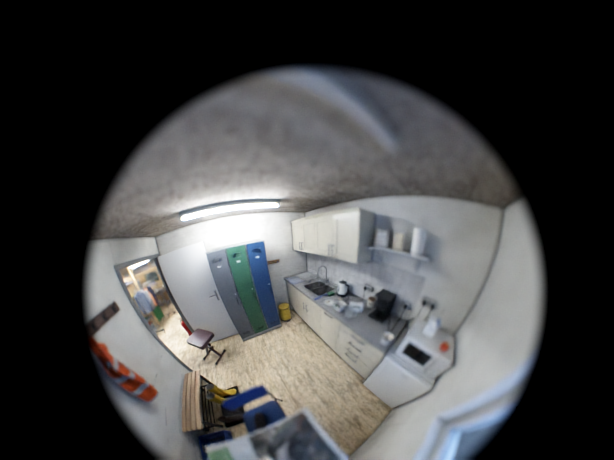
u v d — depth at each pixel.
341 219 1.167
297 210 1.917
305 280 2.353
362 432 0.699
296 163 0.463
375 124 0.123
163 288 2.631
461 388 0.225
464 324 0.556
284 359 1.716
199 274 1.363
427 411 0.344
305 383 1.357
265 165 0.433
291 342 2.047
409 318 1.129
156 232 0.632
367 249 1.253
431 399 0.410
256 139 0.212
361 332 1.100
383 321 1.211
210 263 1.227
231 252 1.361
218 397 0.807
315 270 2.517
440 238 0.642
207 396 0.728
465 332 0.489
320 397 1.169
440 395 0.354
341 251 1.354
